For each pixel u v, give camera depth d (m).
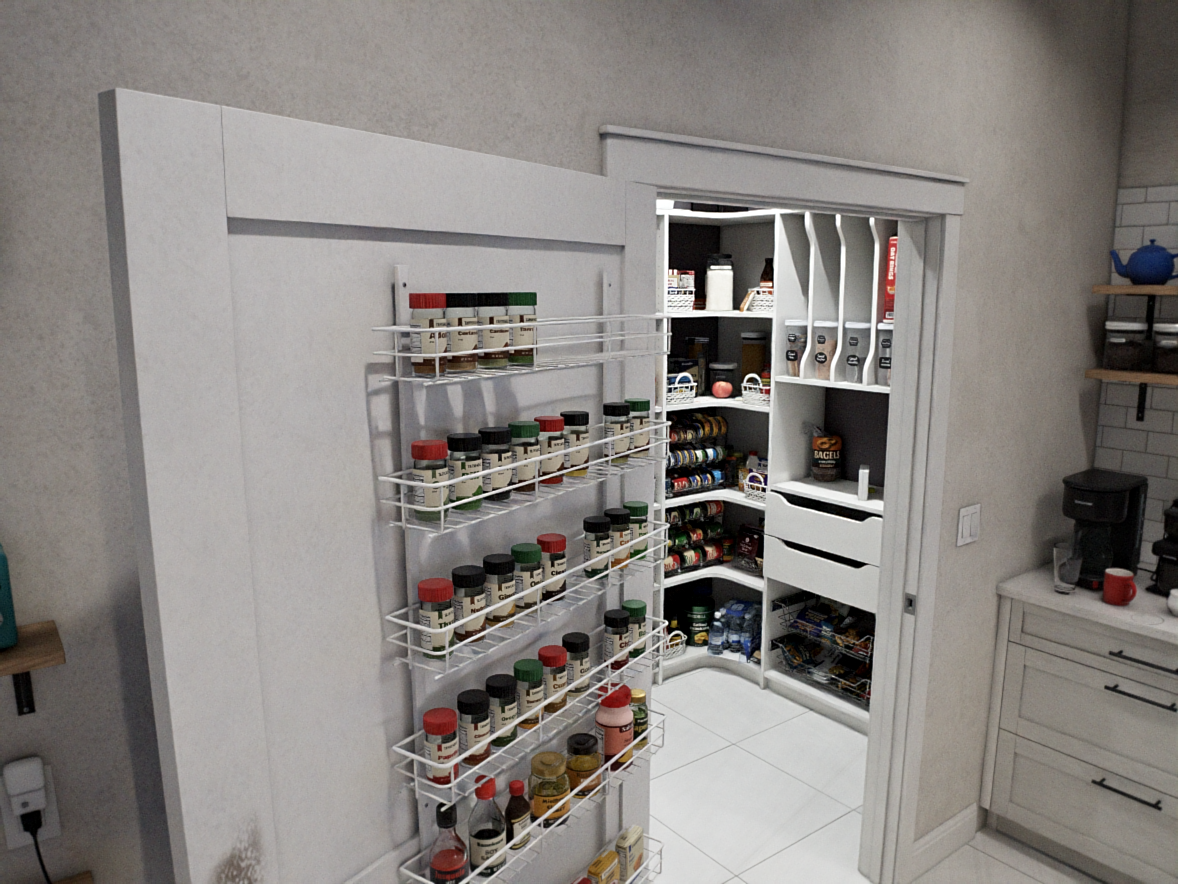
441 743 1.229
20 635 1.139
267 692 1.034
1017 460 2.753
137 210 0.838
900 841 2.641
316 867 1.122
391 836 1.236
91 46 1.127
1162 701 2.433
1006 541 2.785
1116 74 2.822
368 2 1.339
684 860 2.853
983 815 2.982
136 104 0.825
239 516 0.970
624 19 1.627
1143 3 2.792
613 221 1.551
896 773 2.621
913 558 2.499
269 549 1.018
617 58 1.630
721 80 1.791
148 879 1.324
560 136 1.581
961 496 2.578
